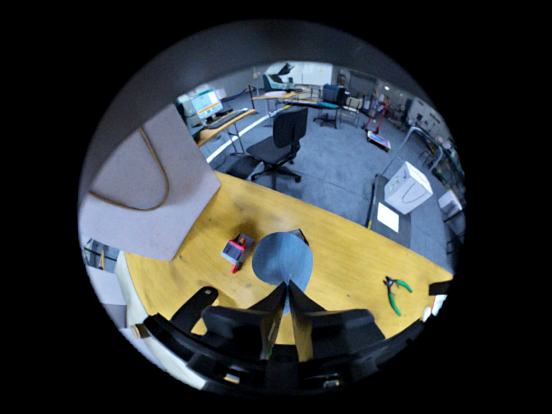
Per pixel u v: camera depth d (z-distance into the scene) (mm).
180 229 281
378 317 134
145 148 123
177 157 202
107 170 62
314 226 283
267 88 1616
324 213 296
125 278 218
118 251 1081
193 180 274
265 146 1023
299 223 291
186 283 234
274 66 1115
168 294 213
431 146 1689
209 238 296
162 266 258
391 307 134
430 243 624
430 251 578
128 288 196
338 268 224
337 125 2120
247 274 243
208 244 287
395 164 1372
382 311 139
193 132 627
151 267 255
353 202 1113
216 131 773
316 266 235
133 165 112
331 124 2145
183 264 262
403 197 653
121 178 96
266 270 115
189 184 266
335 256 239
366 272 204
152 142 131
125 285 199
